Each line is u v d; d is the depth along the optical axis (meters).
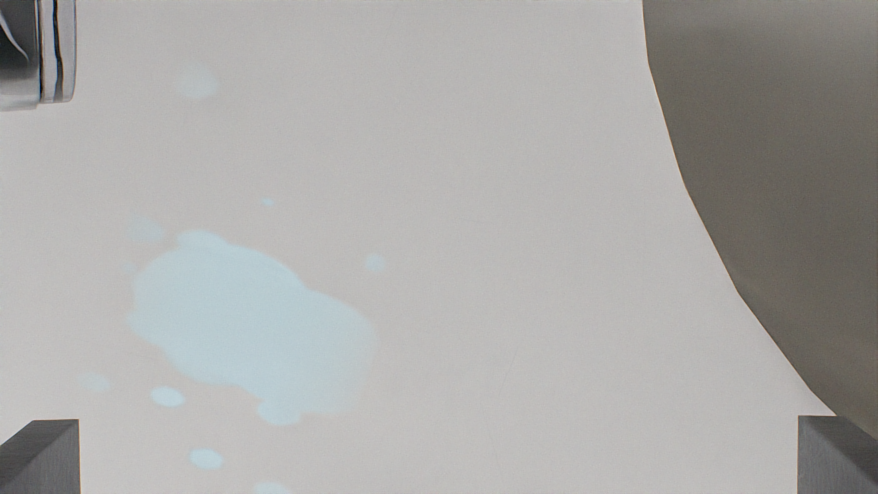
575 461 0.336
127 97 0.298
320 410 0.319
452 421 0.328
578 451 0.336
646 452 0.340
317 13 0.303
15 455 0.158
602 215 0.327
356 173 0.312
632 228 0.329
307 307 0.314
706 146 0.476
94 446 0.310
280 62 0.304
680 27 0.469
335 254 0.314
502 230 0.322
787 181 0.489
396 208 0.315
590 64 0.319
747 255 0.475
